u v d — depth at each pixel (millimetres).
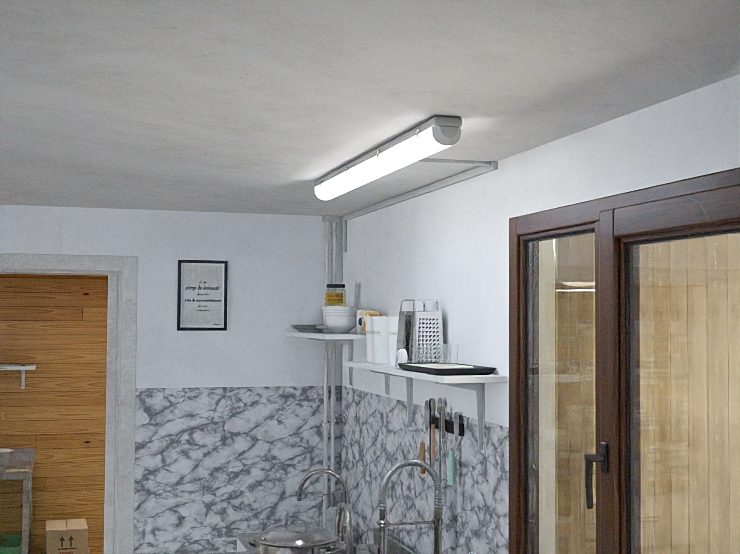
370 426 4415
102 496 7049
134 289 4623
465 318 3394
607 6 1594
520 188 2999
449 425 3470
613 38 1775
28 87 2181
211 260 4715
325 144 2877
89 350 7060
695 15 1638
